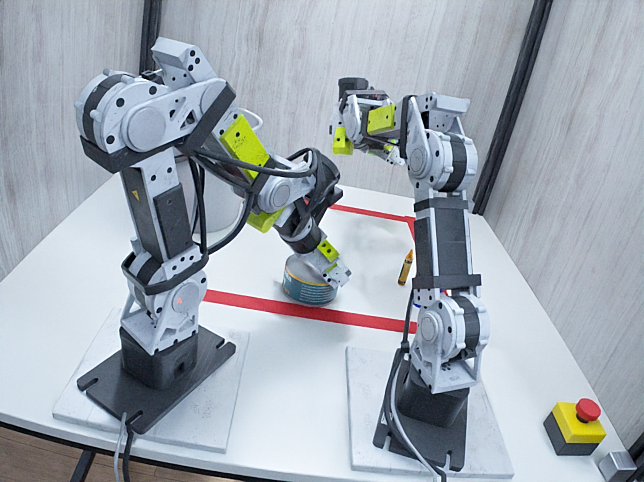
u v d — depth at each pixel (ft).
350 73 4.179
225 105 1.522
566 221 3.194
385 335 2.706
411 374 2.018
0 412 1.670
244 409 2.028
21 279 2.446
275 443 1.898
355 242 3.673
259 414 2.021
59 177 2.936
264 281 2.957
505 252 4.069
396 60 4.116
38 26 2.245
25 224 2.584
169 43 1.410
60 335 2.154
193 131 1.464
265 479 1.866
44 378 1.895
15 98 2.211
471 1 3.833
